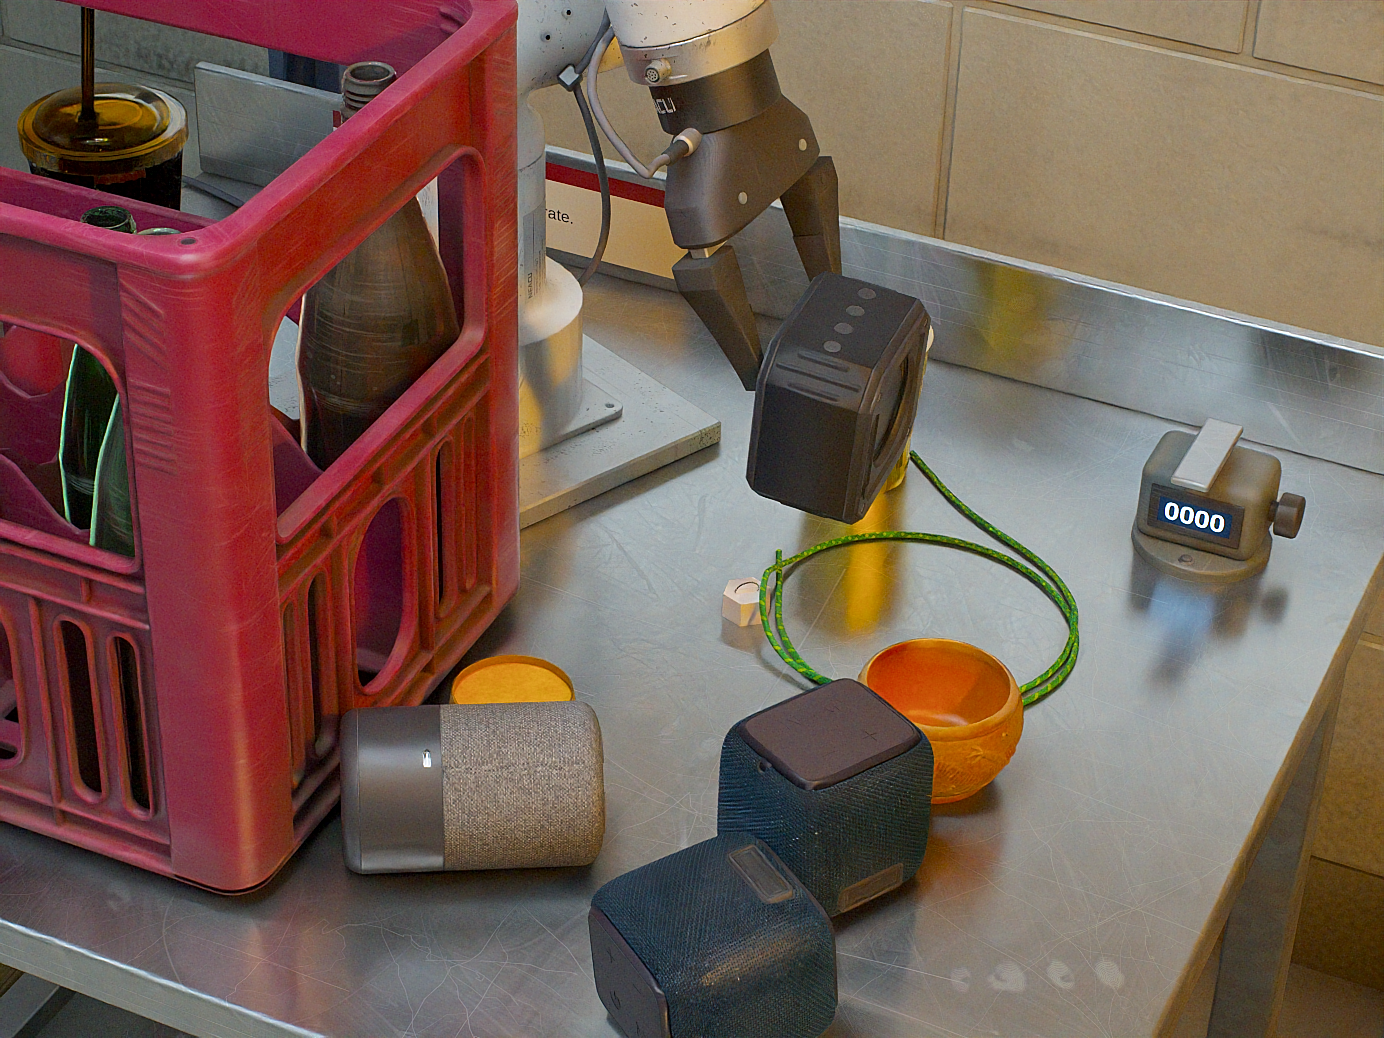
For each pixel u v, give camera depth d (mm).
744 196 1454
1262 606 1649
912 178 2343
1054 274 1790
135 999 1391
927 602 1643
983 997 1383
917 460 1756
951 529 1703
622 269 1924
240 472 1286
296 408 1762
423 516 1493
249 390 1274
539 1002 1372
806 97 2347
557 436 1736
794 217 1536
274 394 1774
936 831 1481
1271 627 1632
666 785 1505
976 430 1791
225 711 1348
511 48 1434
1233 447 1652
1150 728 1555
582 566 1662
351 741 1401
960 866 1459
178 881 1433
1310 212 2210
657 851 1462
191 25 1521
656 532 1691
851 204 2380
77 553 1333
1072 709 1566
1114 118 2240
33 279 1263
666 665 1588
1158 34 2190
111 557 1331
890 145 2336
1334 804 2477
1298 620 1639
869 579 1659
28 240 1253
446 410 1494
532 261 1690
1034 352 1822
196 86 1999
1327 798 2477
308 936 1404
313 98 1962
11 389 1575
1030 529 1705
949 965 1400
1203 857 1470
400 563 1523
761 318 1894
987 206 2327
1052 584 1660
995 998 1382
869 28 2291
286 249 1296
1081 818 1492
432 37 1463
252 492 1301
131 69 2635
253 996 1369
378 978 1382
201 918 1412
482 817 1398
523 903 1428
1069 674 1592
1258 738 1550
